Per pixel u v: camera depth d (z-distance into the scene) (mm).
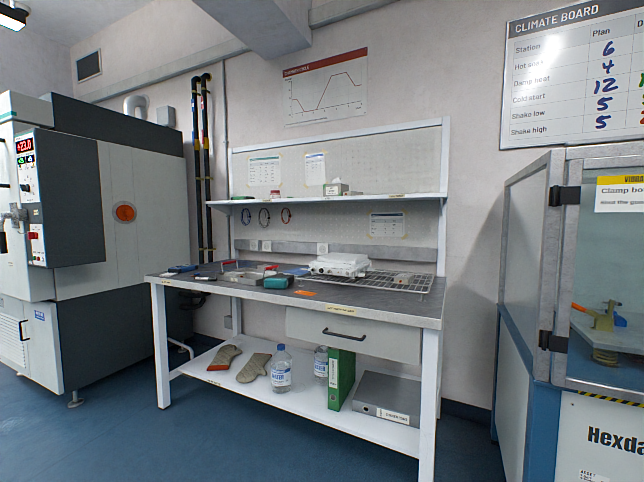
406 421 1268
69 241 1445
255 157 2024
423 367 973
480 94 1441
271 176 1976
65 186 1422
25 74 2823
